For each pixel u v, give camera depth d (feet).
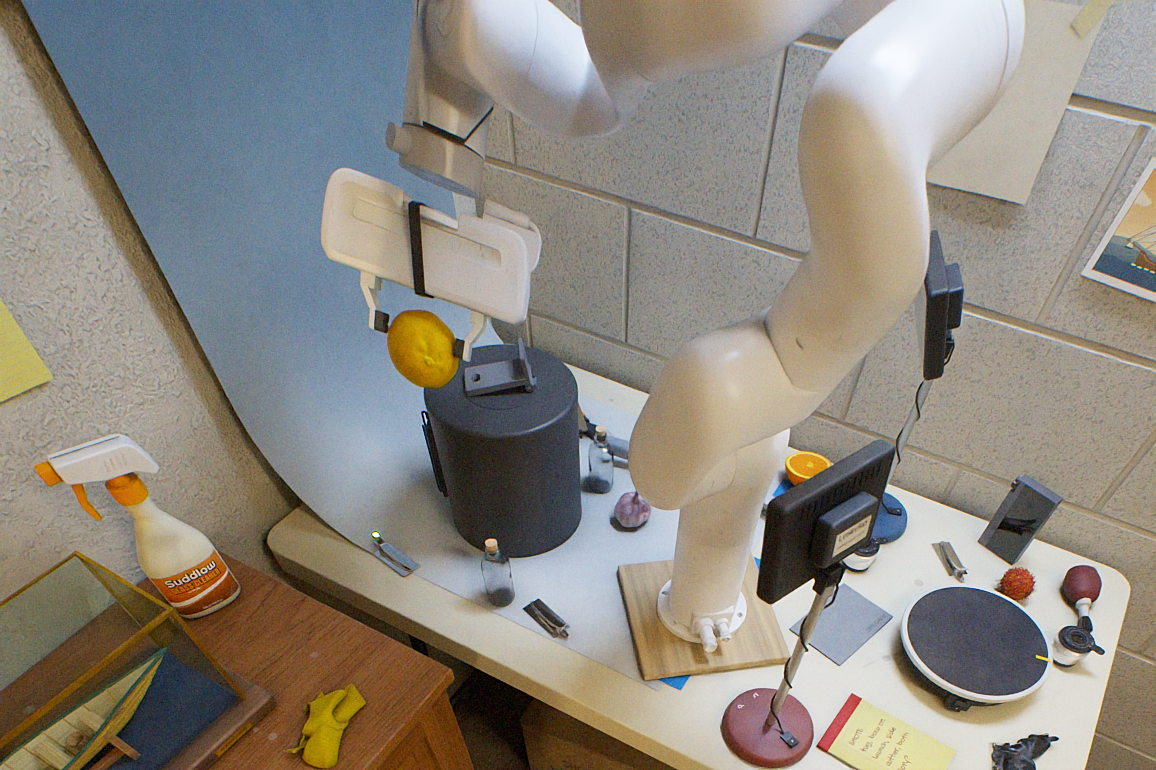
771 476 2.331
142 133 2.169
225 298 2.617
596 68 1.558
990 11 1.269
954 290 2.442
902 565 3.308
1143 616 3.520
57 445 2.427
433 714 2.815
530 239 2.134
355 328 3.188
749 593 3.123
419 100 1.895
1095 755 4.387
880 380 3.271
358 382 3.292
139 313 2.466
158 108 2.177
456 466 2.861
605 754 4.651
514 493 2.911
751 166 2.867
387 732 2.550
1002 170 2.479
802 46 2.505
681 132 2.899
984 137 2.440
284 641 2.742
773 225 2.995
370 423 3.366
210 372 2.786
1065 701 2.939
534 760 5.211
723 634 2.870
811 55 2.511
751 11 1.269
